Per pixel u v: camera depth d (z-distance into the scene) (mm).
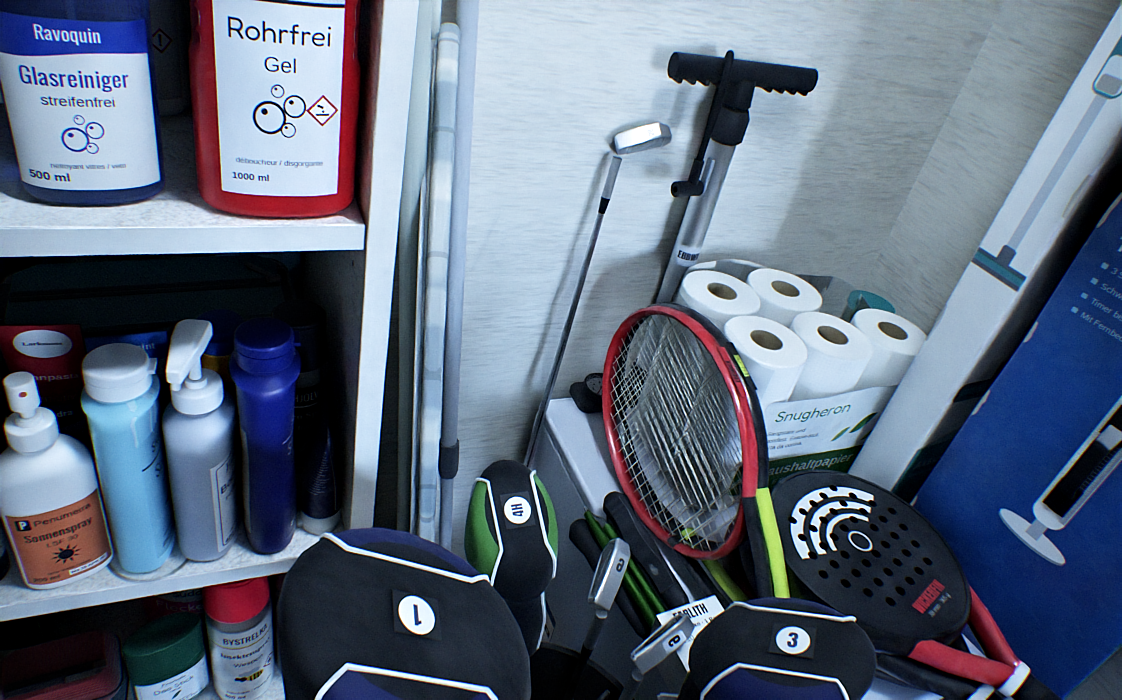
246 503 596
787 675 571
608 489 1060
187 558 606
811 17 984
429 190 620
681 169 1054
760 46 982
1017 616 910
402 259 677
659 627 828
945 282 1214
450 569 527
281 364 538
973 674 810
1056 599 867
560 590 1152
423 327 663
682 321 952
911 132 1181
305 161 438
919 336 1058
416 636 463
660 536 983
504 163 944
